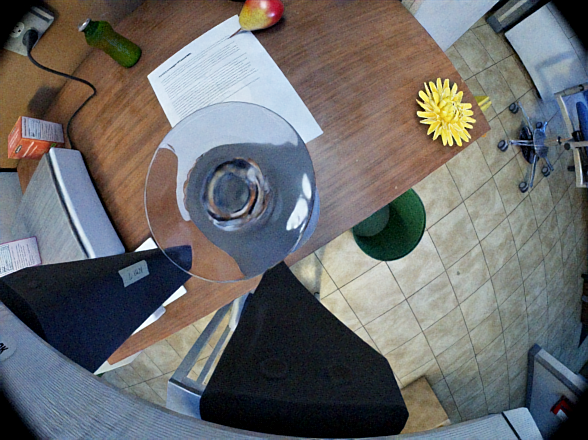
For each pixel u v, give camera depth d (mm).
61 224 289
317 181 370
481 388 1366
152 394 1494
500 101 1084
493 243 1209
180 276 102
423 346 1316
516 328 1280
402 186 364
